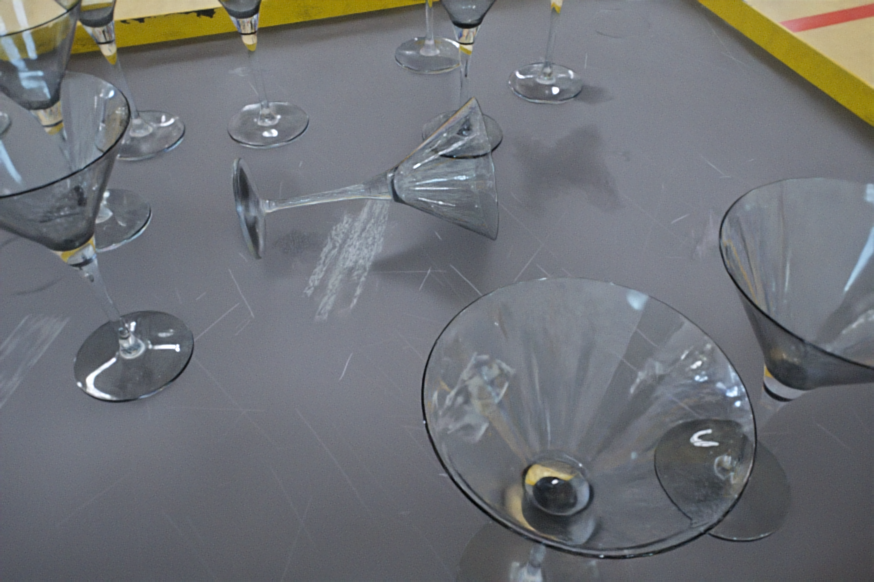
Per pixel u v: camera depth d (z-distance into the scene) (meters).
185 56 0.771
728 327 0.503
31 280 0.533
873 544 0.394
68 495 0.412
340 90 0.725
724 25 0.825
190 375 0.472
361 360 0.481
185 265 0.545
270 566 0.383
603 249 0.559
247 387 0.465
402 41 0.799
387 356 0.483
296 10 0.822
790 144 0.659
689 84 0.734
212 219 0.583
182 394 0.461
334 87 0.729
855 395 0.463
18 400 0.458
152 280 0.533
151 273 0.539
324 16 0.838
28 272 0.539
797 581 0.379
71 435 0.440
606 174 0.628
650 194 0.608
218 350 0.486
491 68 0.757
